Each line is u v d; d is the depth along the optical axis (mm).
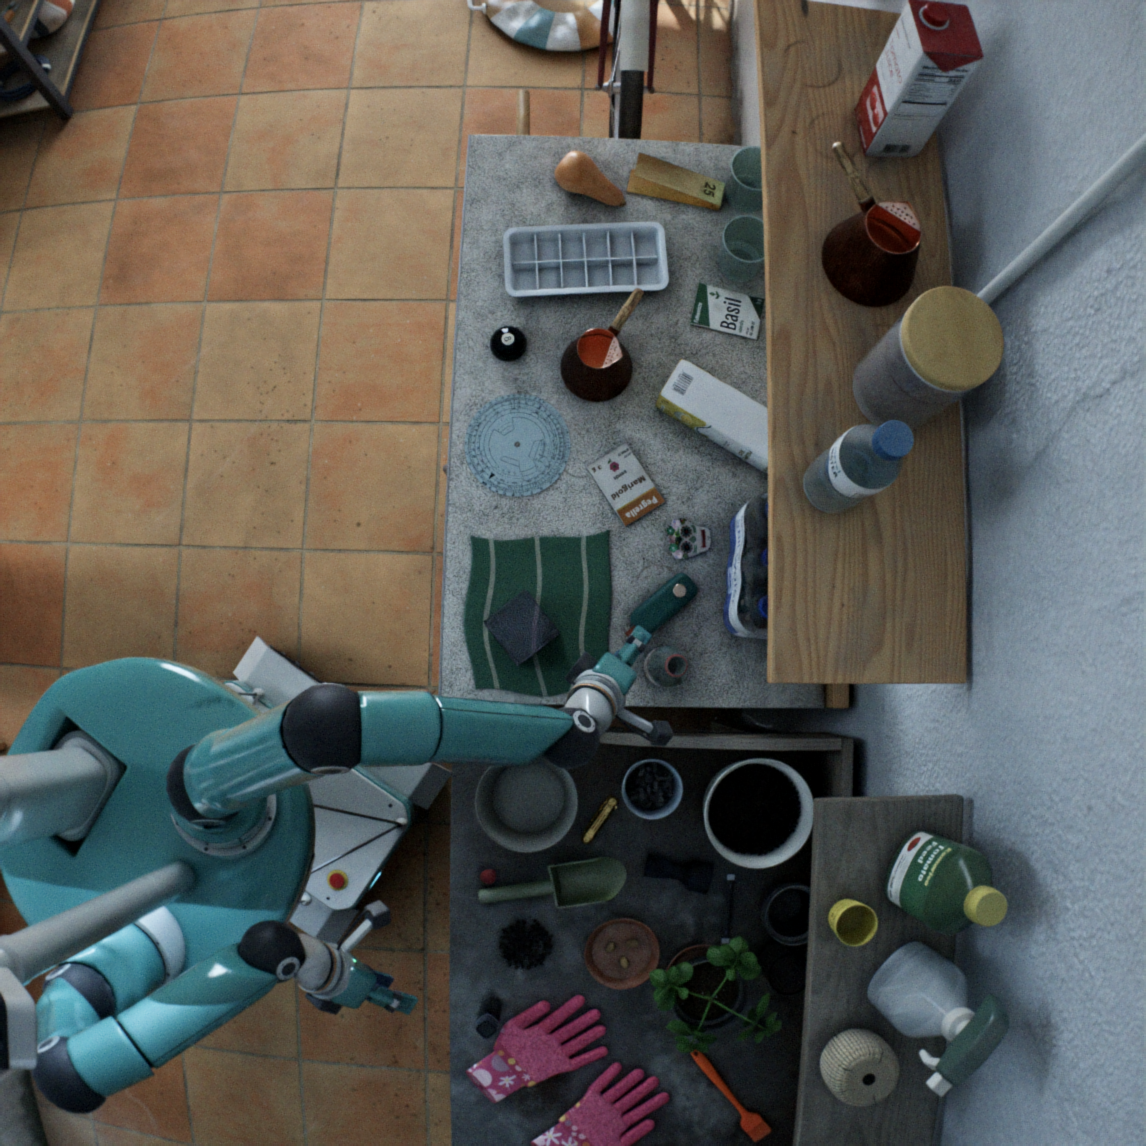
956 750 1048
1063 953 751
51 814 1202
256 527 2352
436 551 2364
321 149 2476
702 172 1553
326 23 2526
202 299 2414
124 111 2472
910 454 1035
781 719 1929
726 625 1432
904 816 979
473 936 1436
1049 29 778
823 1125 936
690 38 2562
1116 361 724
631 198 1542
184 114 2476
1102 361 747
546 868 1453
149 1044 859
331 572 2347
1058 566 830
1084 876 737
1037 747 846
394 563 2356
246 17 2522
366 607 2341
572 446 1489
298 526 2357
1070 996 724
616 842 1462
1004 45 885
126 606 2314
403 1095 2201
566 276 1518
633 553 1474
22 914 1321
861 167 1074
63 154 2450
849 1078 873
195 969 935
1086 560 779
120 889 1118
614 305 1519
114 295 2406
